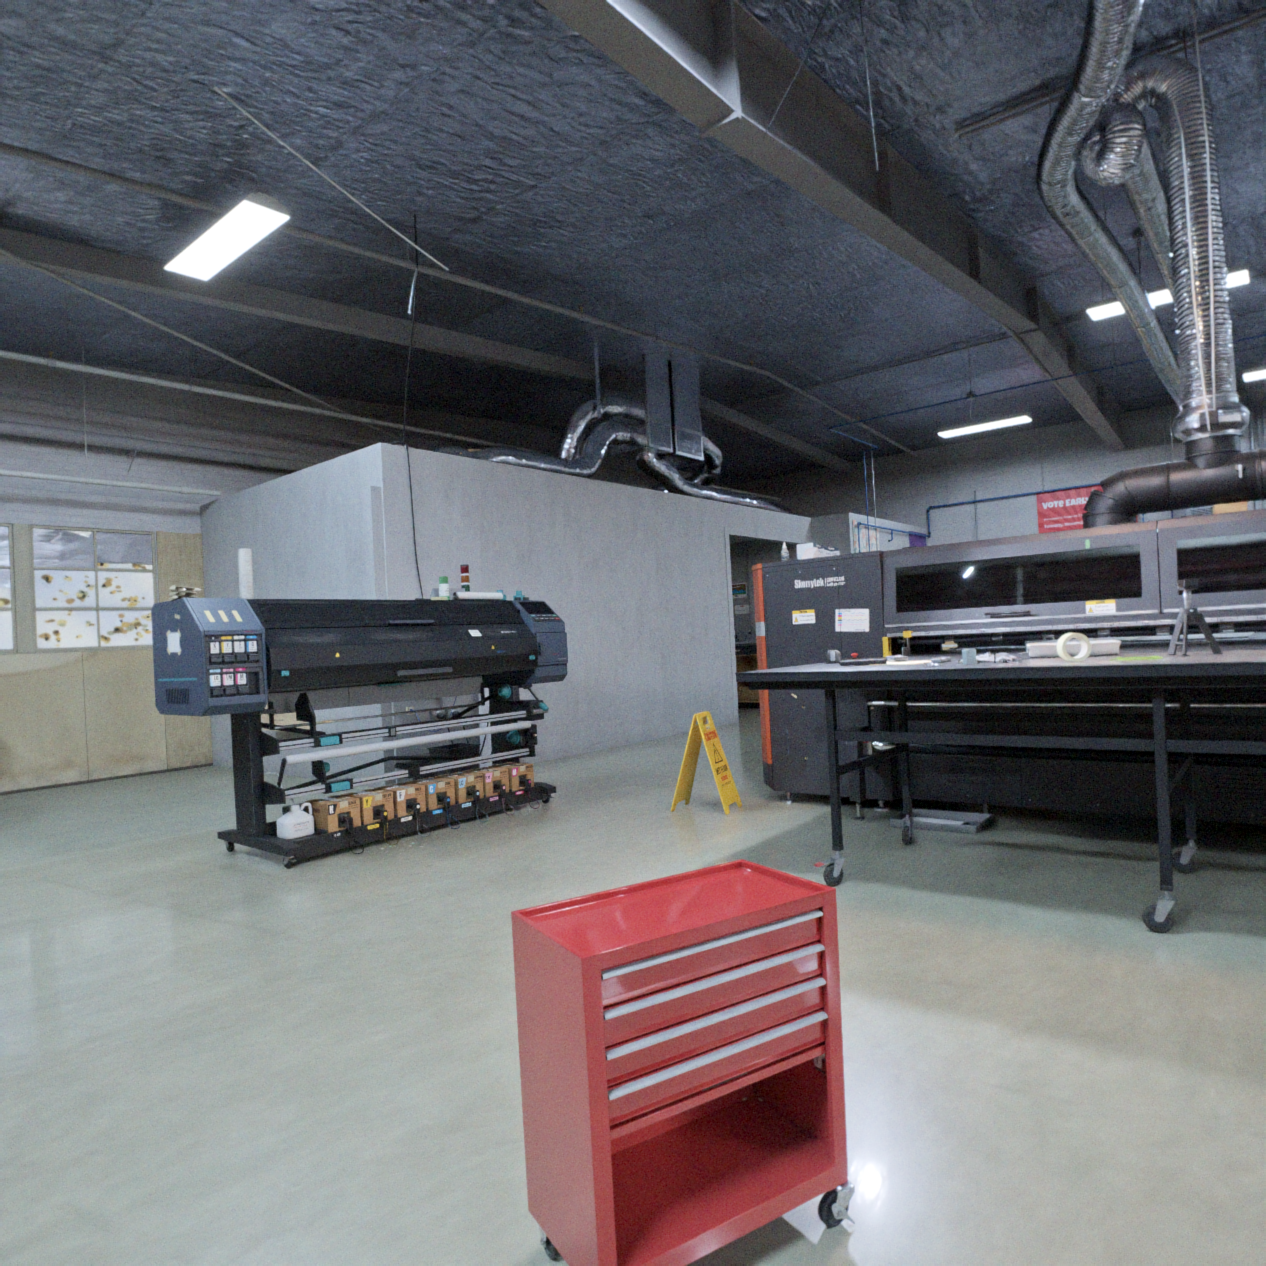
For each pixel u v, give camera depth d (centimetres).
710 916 140.9
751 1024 138.8
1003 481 1337.5
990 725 446.1
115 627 805.3
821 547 543.0
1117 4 311.5
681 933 130.7
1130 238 716.8
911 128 511.8
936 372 1060.2
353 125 456.6
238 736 447.3
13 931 336.4
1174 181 414.4
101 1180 168.3
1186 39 433.1
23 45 364.6
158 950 308.0
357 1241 148.3
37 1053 226.7
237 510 814.5
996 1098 183.8
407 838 480.1
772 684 358.1
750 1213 135.7
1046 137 435.5
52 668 756.2
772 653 527.7
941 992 240.2
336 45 390.3
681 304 793.6
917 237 586.6
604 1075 122.7
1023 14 410.0
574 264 677.2
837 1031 147.1
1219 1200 145.3
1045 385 1108.6
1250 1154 157.2
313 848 433.7
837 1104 146.6
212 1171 170.7
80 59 378.7
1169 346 782.3
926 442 1378.5
